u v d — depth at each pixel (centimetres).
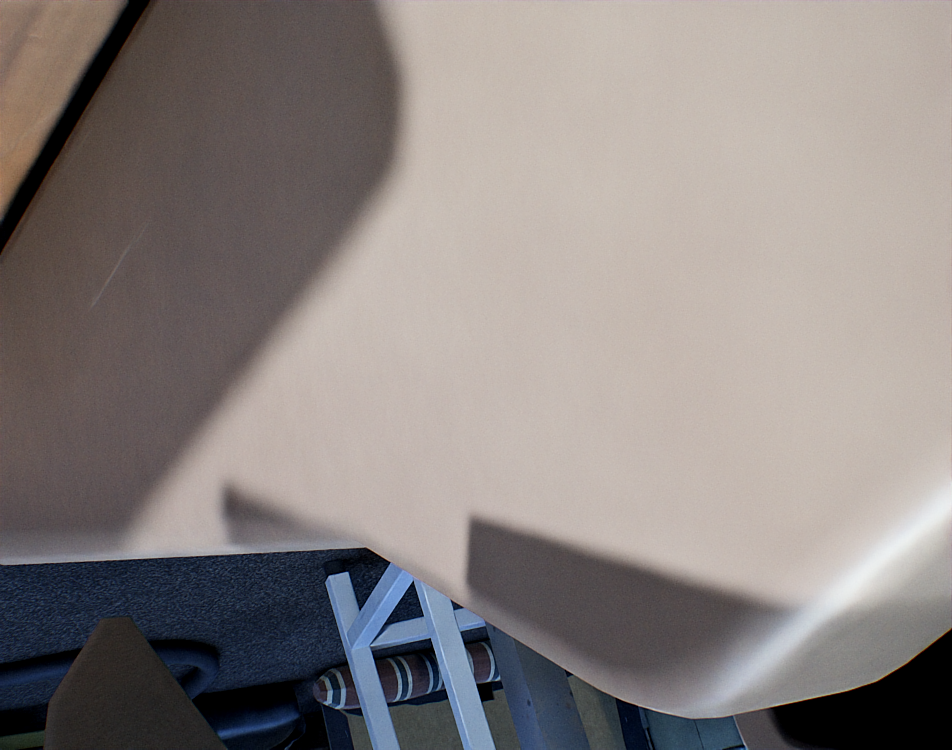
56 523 21.6
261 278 17.3
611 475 13.5
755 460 12.2
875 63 11.1
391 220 15.5
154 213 19.0
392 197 15.5
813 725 15.4
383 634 308.4
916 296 11.0
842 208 11.5
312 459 16.8
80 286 20.6
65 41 20.7
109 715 9.6
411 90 15.1
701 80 12.4
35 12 20.0
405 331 15.4
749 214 12.1
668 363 12.9
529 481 14.2
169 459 19.1
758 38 11.9
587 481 13.7
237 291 17.7
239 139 17.5
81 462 20.9
